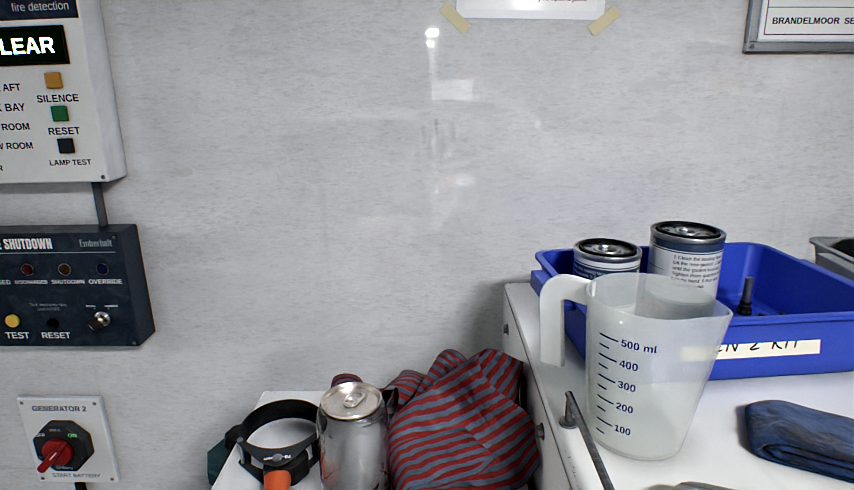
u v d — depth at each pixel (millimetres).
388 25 755
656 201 820
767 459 394
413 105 787
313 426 609
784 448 388
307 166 817
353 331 896
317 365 917
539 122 790
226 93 787
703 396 478
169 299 887
